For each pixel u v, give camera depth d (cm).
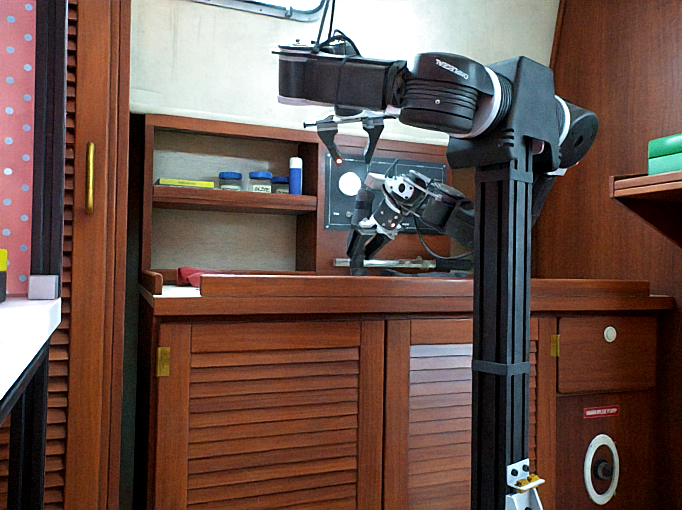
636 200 120.5
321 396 100.7
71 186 81.7
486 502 84.8
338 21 142.2
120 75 85.5
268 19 136.1
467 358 112.0
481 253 87.2
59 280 65.8
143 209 130.0
